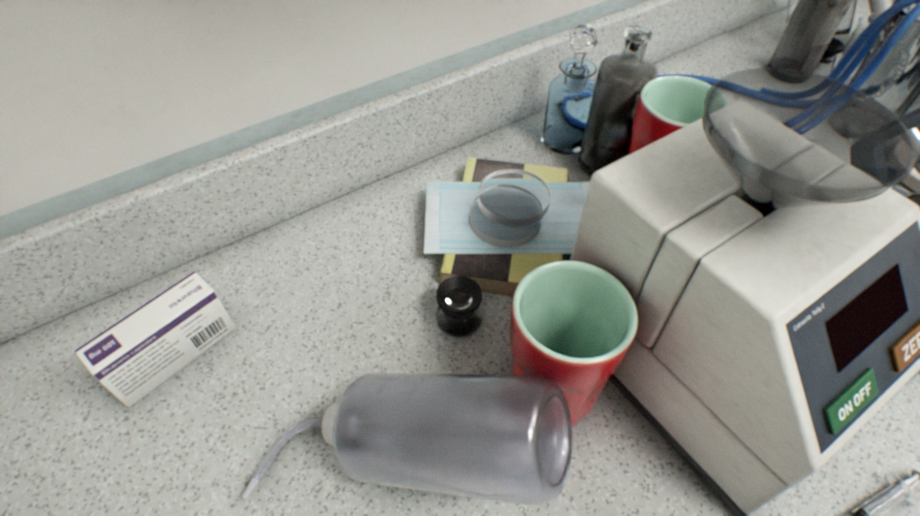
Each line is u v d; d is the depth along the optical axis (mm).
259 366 452
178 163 479
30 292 447
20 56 362
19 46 359
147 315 416
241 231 532
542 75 635
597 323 393
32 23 355
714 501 387
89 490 387
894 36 548
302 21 459
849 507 384
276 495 387
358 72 524
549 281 380
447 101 576
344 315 485
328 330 475
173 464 400
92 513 378
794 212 325
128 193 452
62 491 387
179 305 422
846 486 393
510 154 626
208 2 408
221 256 527
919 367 337
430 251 508
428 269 519
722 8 759
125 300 493
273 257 526
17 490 387
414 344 467
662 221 320
